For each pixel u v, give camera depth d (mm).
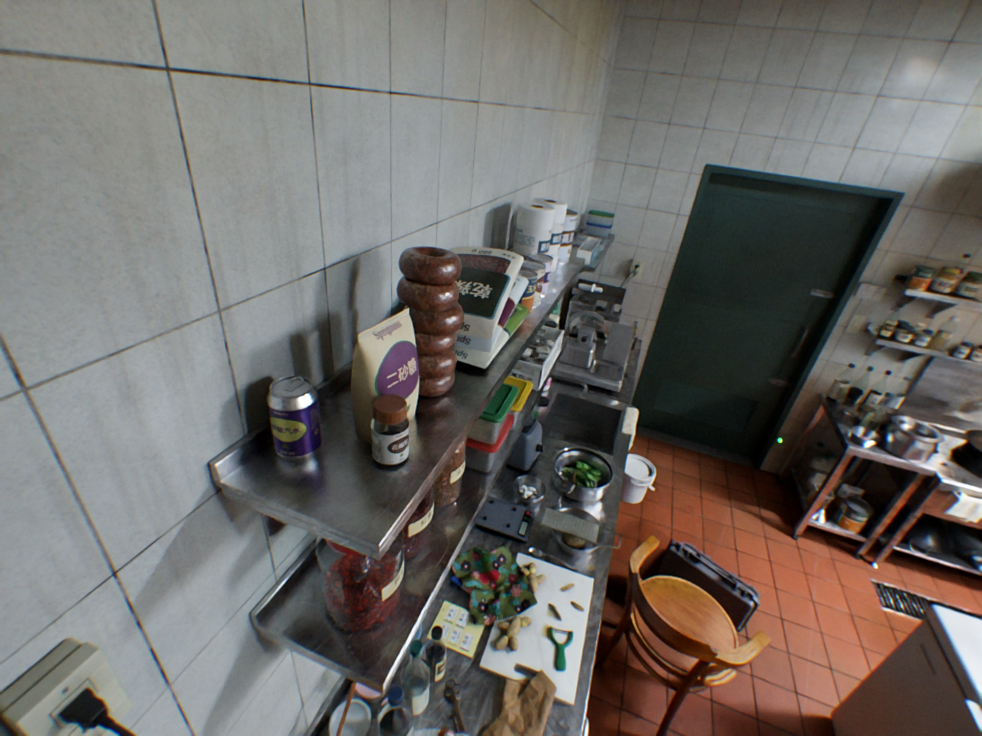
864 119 2520
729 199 2994
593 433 2752
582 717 1270
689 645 1617
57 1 355
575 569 1673
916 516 2687
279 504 603
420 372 807
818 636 2476
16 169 358
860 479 3303
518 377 1543
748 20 2497
